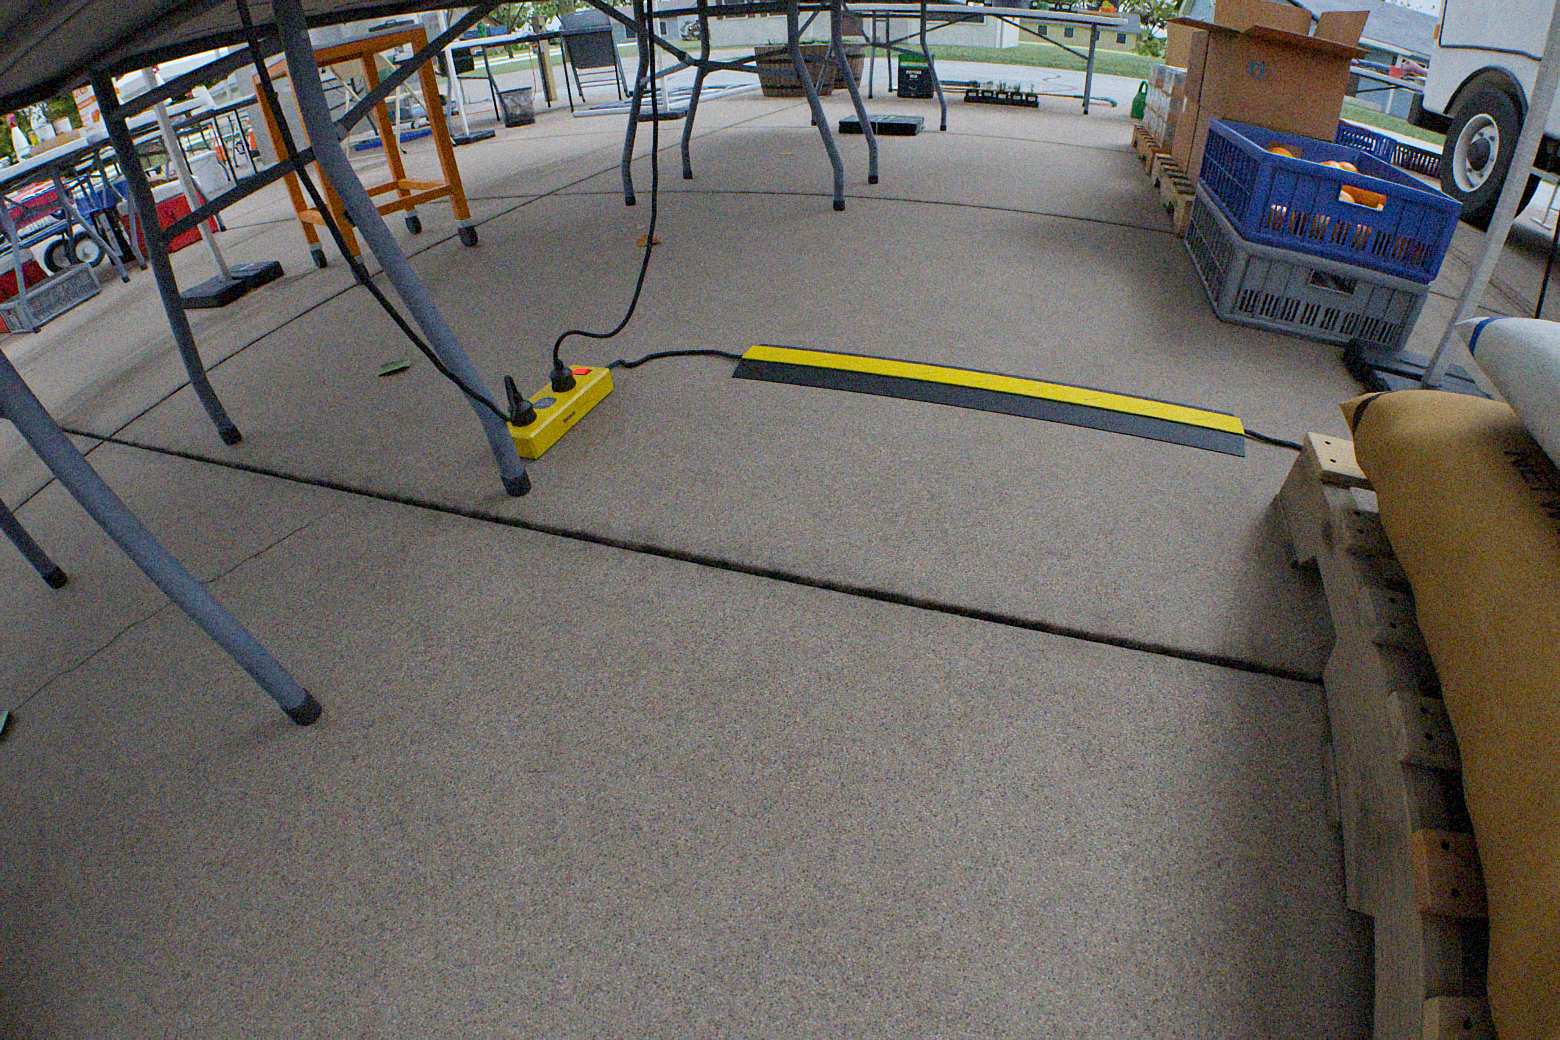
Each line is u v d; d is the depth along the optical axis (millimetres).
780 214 1803
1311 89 1266
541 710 623
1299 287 1118
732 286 1379
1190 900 458
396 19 4935
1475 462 422
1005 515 803
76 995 375
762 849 518
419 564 780
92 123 1823
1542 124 591
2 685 637
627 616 708
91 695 631
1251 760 543
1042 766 559
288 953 439
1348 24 1161
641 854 517
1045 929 455
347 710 623
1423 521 453
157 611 735
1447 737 411
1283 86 1292
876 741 588
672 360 1131
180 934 438
